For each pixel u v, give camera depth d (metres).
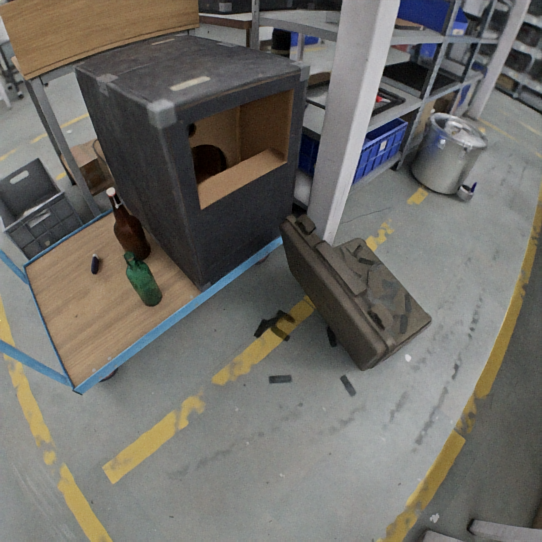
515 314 1.087
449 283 1.177
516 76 3.019
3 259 0.801
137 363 0.928
